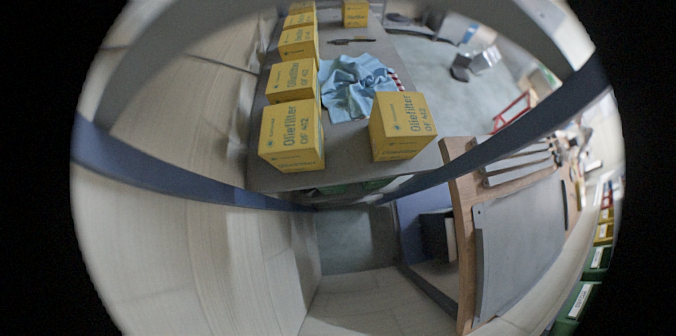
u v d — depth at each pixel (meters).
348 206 1.226
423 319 0.408
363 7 0.432
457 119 1.449
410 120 0.259
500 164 0.347
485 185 0.348
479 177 0.362
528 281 0.257
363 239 1.162
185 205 0.172
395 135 0.251
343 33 0.513
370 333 0.396
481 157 0.210
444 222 0.733
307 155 0.273
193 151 0.201
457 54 1.430
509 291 0.260
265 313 0.290
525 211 0.328
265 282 0.350
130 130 0.071
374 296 0.687
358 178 0.361
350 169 0.366
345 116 0.400
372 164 0.370
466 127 1.427
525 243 0.300
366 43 0.492
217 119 0.268
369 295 0.707
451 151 0.380
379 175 0.363
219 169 0.272
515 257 0.291
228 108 0.306
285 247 0.555
